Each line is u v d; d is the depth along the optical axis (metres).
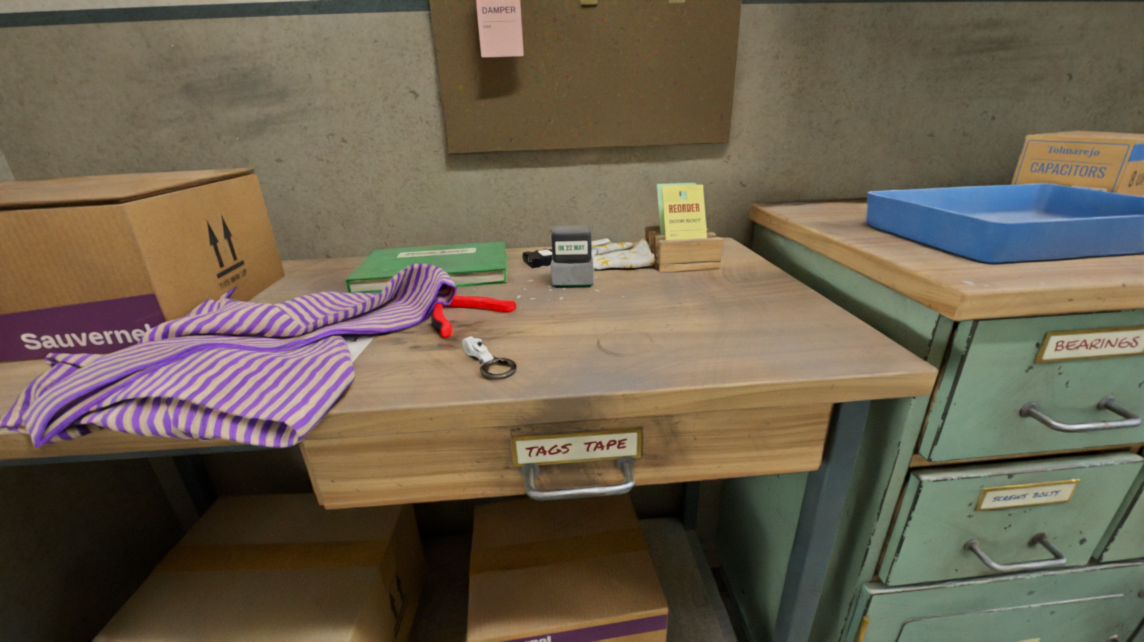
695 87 0.739
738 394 0.400
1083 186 0.649
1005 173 0.847
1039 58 0.773
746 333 0.483
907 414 0.499
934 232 0.526
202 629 0.640
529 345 0.474
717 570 1.185
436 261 0.683
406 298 0.584
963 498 0.527
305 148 0.747
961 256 0.502
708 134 0.768
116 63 0.682
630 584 0.739
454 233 0.817
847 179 0.830
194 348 0.392
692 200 0.684
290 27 0.682
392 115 0.737
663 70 0.726
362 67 0.709
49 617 0.741
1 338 0.465
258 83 0.706
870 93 0.776
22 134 0.708
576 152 0.779
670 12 0.696
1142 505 0.557
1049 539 0.568
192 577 0.716
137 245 0.446
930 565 0.569
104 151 0.726
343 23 0.685
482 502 1.058
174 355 0.384
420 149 0.760
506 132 0.745
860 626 0.604
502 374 0.413
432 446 0.422
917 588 0.587
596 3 0.682
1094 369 0.469
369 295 0.580
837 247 0.584
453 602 0.899
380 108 0.732
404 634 0.819
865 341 0.458
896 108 0.788
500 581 0.751
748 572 0.951
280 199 0.774
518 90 0.722
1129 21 0.760
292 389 0.369
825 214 0.715
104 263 0.449
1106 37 0.767
